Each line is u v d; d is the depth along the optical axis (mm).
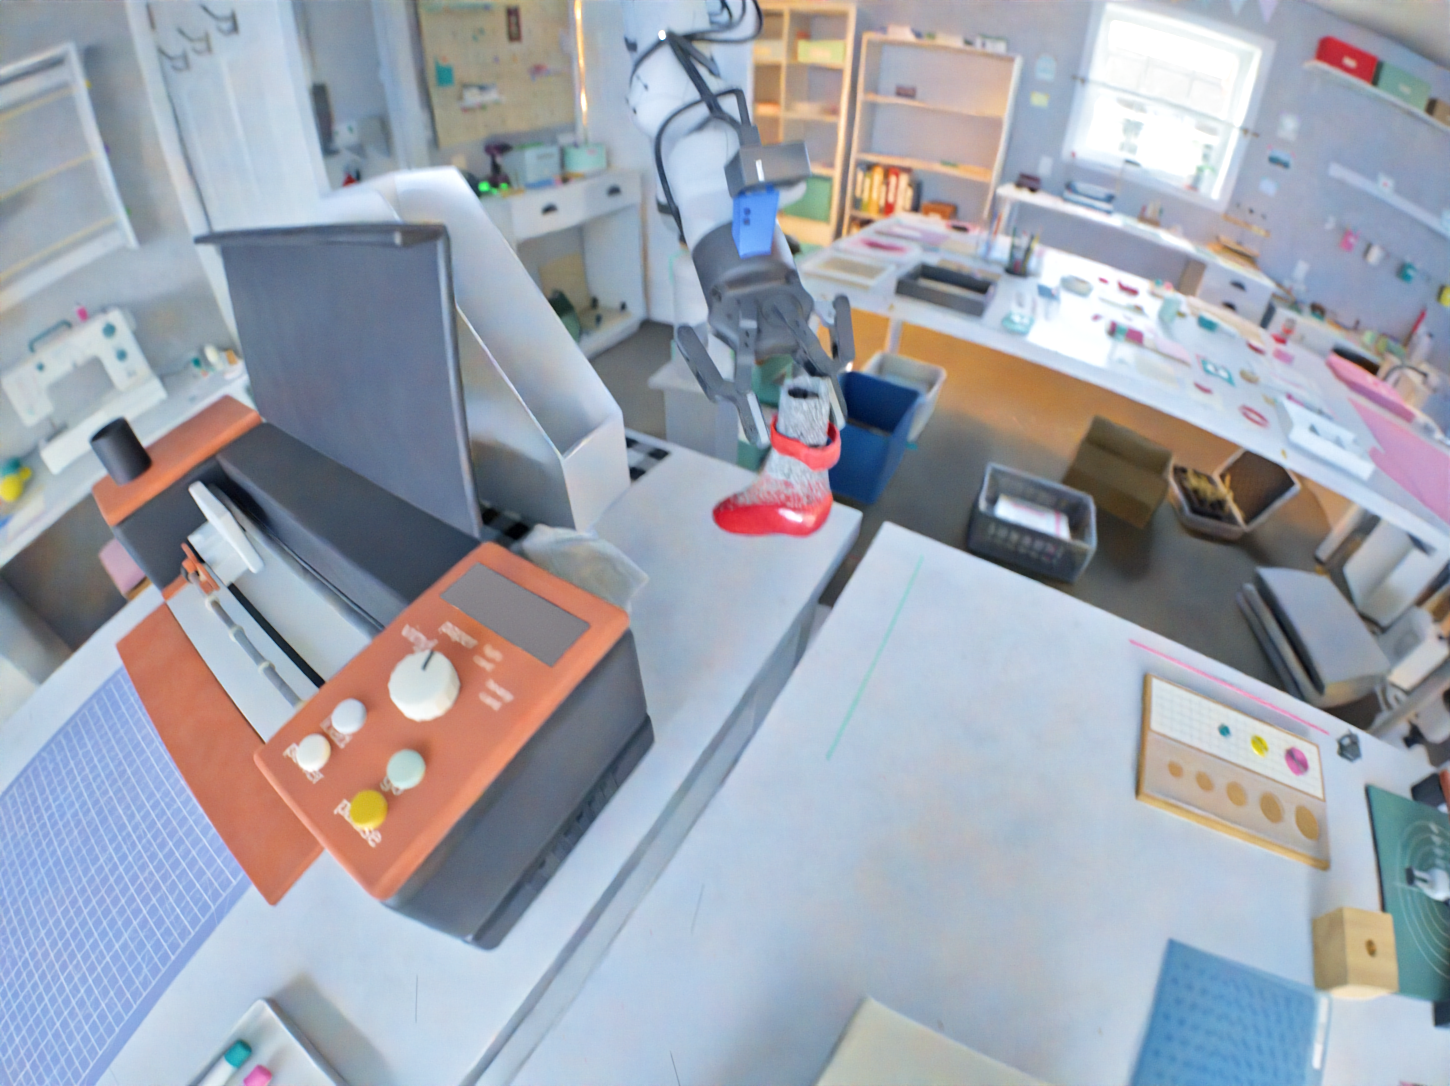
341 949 278
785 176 290
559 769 275
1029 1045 252
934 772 381
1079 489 2069
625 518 556
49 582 1172
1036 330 1243
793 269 401
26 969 200
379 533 334
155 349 1287
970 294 1387
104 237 981
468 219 437
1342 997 227
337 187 2309
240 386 1187
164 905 269
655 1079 247
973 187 3082
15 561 1048
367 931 288
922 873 332
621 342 2892
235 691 343
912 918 312
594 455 509
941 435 2336
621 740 330
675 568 511
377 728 231
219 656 363
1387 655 1453
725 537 540
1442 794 293
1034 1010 267
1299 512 2130
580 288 2894
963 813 359
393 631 269
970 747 394
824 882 330
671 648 452
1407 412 1240
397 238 199
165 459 388
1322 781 342
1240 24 1618
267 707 337
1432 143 1327
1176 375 1153
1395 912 253
